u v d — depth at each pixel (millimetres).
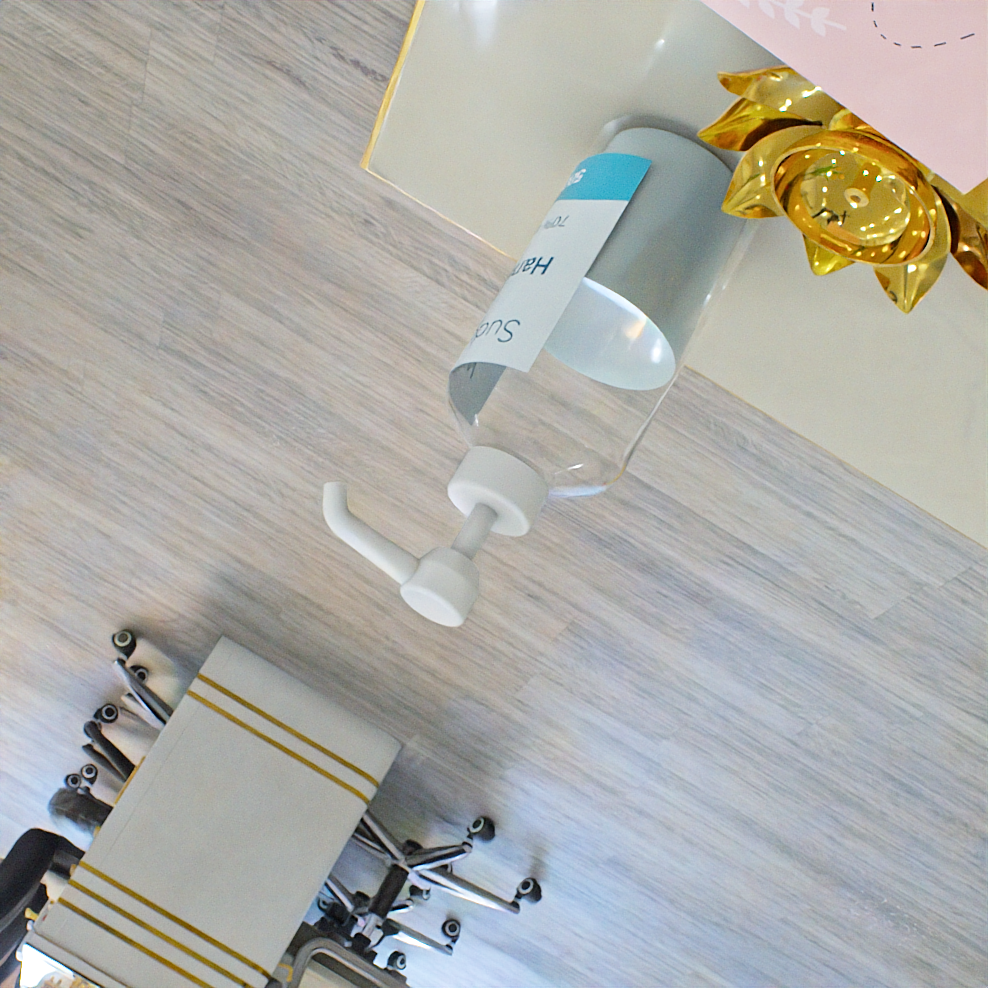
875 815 3536
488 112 815
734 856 4107
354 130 2472
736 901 4358
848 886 3920
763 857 4023
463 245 2577
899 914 3912
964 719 3030
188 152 2727
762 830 3891
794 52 580
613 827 4344
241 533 3923
